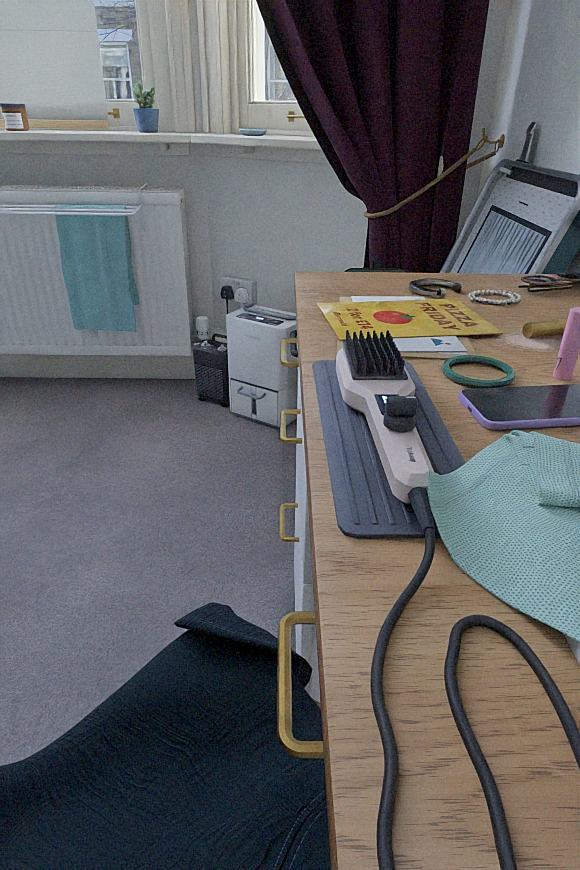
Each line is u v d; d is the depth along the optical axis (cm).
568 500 37.8
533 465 41.6
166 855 44.6
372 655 29.4
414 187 150.7
